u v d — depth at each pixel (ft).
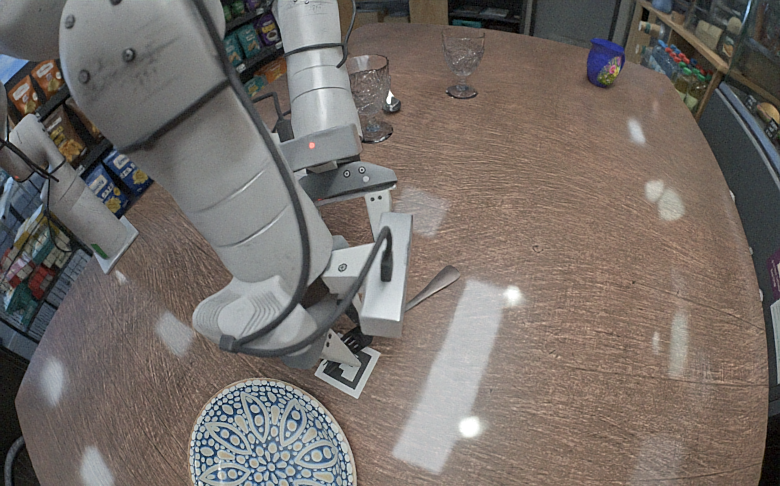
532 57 2.568
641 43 4.472
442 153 1.668
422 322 1.060
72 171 1.049
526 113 1.884
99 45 0.187
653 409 0.682
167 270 1.309
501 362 0.927
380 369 0.959
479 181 1.497
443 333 1.024
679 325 0.853
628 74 2.348
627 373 0.801
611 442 0.657
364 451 0.774
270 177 0.474
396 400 0.883
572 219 1.281
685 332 0.826
